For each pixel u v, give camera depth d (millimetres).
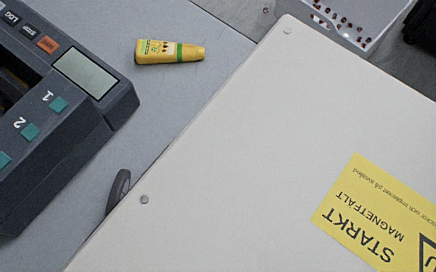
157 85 563
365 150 302
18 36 509
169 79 567
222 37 596
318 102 318
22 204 438
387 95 322
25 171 405
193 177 293
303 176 294
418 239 276
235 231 277
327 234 277
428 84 1605
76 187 503
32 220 486
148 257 270
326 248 273
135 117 542
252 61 333
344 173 295
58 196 498
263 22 1719
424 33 1565
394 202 286
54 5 617
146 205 284
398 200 287
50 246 474
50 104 410
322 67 331
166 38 595
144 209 283
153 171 294
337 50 338
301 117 313
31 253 470
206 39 595
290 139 305
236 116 313
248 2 1761
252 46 591
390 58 1652
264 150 302
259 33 1695
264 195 288
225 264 269
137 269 267
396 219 282
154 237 275
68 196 498
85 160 500
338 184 291
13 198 416
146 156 520
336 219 281
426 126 311
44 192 462
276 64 332
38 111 410
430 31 1539
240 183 291
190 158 298
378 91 323
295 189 290
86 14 611
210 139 305
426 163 299
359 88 324
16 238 477
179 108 548
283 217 282
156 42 562
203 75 570
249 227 279
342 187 290
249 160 298
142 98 554
